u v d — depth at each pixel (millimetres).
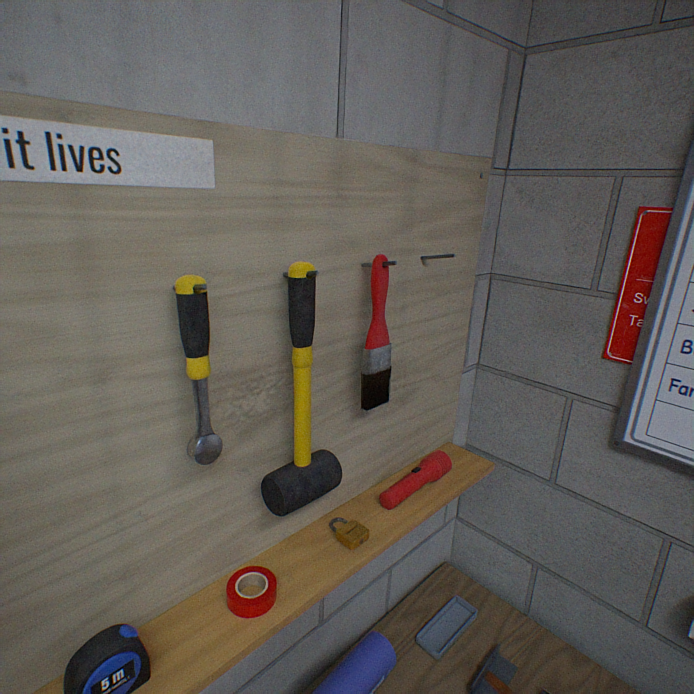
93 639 477
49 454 444
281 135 529
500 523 1092
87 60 408
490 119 847
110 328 453
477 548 1153
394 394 816
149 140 434
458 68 750
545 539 1020
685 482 815
